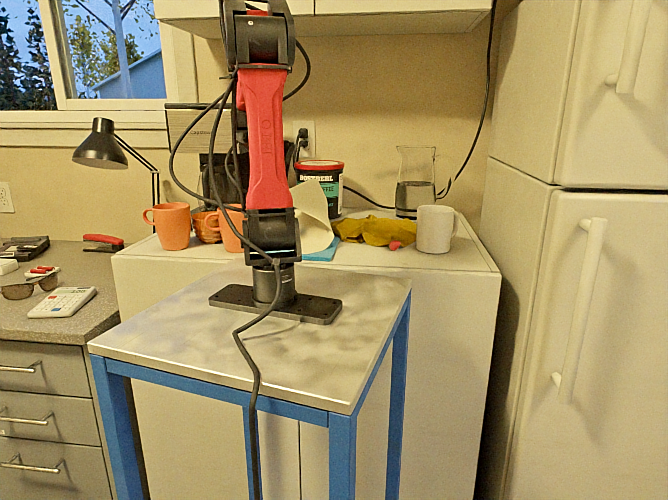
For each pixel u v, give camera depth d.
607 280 0.751
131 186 1.524
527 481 0.900
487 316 0.875
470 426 0.959
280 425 1.031
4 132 1.513
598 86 0.663
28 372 0.972
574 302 0.770
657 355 0.779
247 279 0.760
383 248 1.007
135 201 1.540
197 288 0.721
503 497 0.973
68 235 1.620
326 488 1.071
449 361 0.918
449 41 1.249
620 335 0.777
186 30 1.195
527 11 0.944
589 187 0.714
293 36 0.572
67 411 1.051
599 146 0.688
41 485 1.144
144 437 1.102
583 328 0.720
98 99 1.519
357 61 1.299
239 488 1.111
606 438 0.844
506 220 1.042
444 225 0.944
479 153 1.331
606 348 0.788
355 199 1.428
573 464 0.872
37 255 1.456
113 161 1.129
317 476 1.063
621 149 0.685
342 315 0.626
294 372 0.490
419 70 1.283
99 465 1.092
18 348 1.012
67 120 1.551
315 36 1.291
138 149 1.479
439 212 0.933
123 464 0.604
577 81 0.672
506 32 1.118
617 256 0.736
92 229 1.598
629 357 0.787
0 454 1.129
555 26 0.773
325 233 1.036
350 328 0.589
